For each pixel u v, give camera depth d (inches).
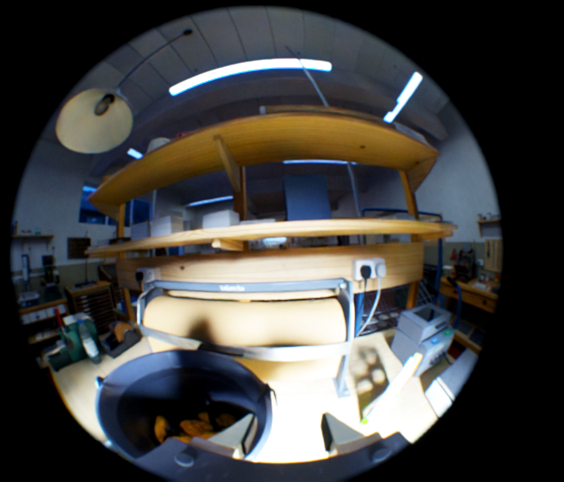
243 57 24.89
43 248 22.14
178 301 17.57
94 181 60.07
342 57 16.28
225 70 24.87
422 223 9.29
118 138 11.46
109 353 13.75
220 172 139.02
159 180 21.76
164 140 16.54
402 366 10.18
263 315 14.46
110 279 65.51
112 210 25.43
